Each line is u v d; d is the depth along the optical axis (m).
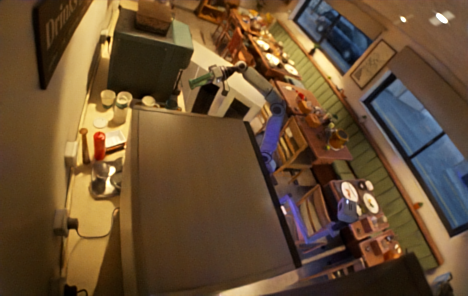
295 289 0.451
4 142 0.277
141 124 0.502
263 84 0.943
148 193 0.410
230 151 0.581
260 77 0.939
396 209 2.335
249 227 0.465
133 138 0.469
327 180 2.914
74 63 0.717
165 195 0.424
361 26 2.937
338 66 3.529
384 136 2.678
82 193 0.864
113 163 1.012
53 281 0.486
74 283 0.649
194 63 2.210
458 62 1.293
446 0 0.598
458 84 1.901
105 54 1.467
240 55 3.527
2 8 0.207
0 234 0.257
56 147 0.610
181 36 1.202
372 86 2.860
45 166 0.506
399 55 2.453
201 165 0.511
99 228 0.816
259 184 0.556
